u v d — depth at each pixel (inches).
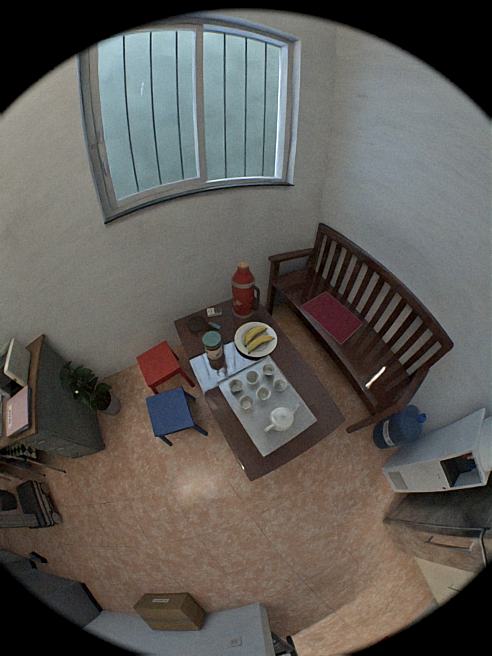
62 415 29.25
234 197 34.87
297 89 12.87
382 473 37.66
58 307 30.02
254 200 37.36
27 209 11.15
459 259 16.86
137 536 26.69
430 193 15.52
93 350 45.37
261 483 40.34
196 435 47.76
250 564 24.52
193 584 18.18
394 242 30.80
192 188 31.08
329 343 44.13
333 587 14.57
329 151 29.47
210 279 50.58
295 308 51.29
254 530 31.89
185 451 44.95
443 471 16.89
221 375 39.00
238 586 18.81
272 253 53.30
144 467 40.87
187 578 19.56
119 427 46.81
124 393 53.34
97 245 27.52
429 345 30.07
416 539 12.21
